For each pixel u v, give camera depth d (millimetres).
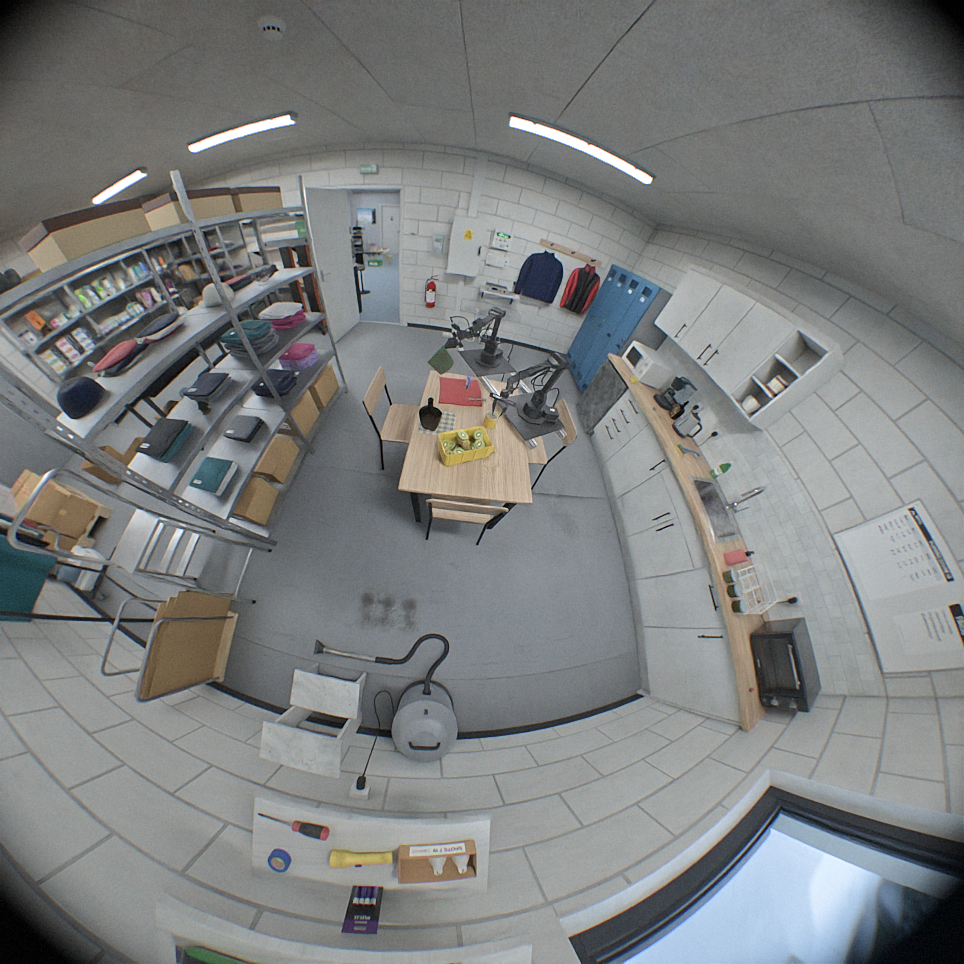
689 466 1330
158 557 879
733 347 1011
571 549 1741
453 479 1103
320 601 1173
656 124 364
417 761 537
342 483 1695
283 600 1101
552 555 1686
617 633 1357
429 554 1531
